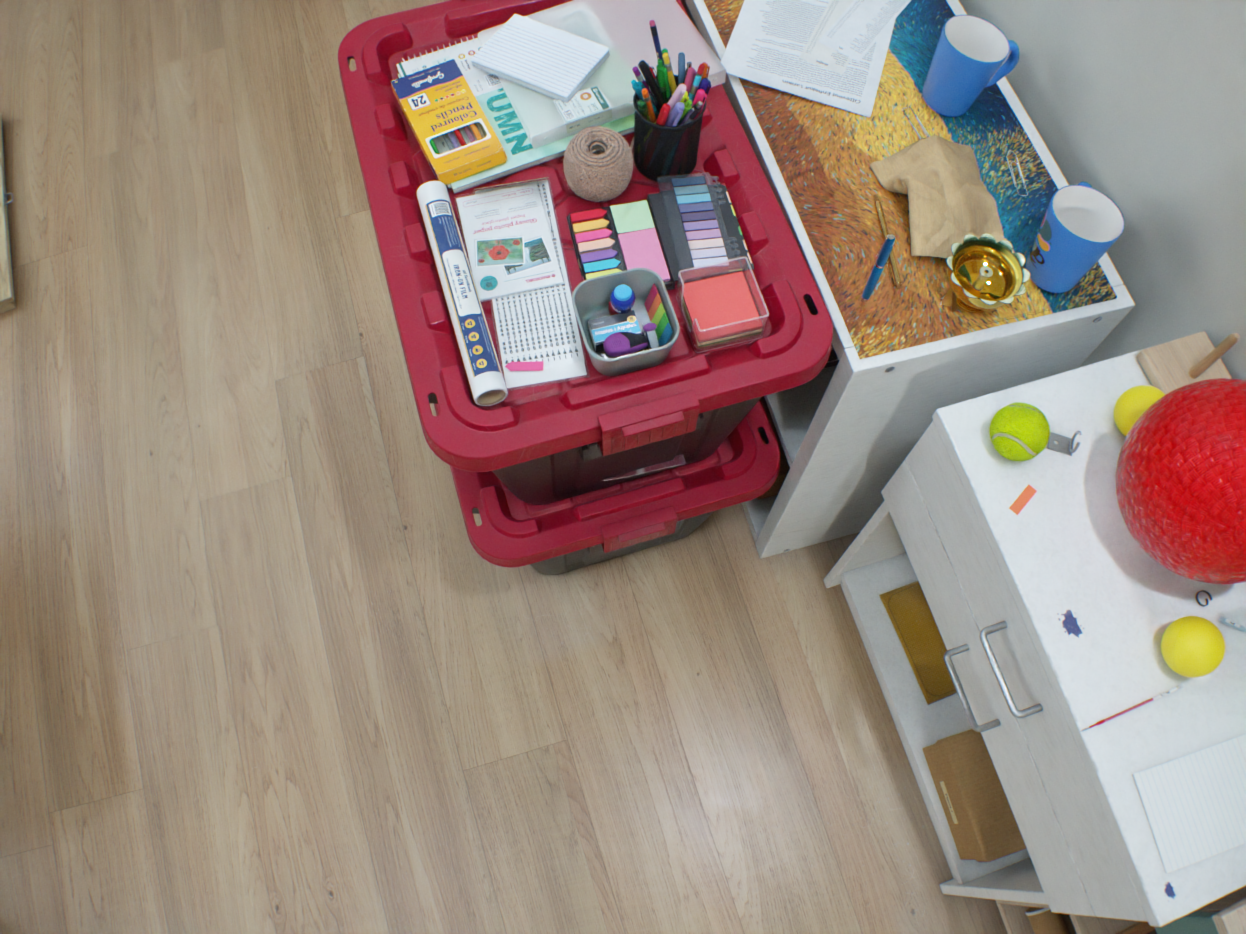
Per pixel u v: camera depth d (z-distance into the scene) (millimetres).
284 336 1952
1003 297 1087
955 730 1572
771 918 1545
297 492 1821
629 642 1722
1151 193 1164
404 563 1772
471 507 1405
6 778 1598
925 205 1134
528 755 1643
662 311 1068
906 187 1151
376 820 1595
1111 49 1151
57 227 2058
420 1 2330
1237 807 912
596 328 1084
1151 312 1231
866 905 1554
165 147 2146
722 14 1311
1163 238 1167
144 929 1511
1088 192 1078
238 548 1776
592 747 1650
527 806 1610
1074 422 1082
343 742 1645
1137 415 1027
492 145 1170
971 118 1248
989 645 1047
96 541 1775
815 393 1493
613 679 1696
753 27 1303
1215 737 944
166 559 1765
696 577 1770
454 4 1290
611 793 1621
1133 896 915
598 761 1641
